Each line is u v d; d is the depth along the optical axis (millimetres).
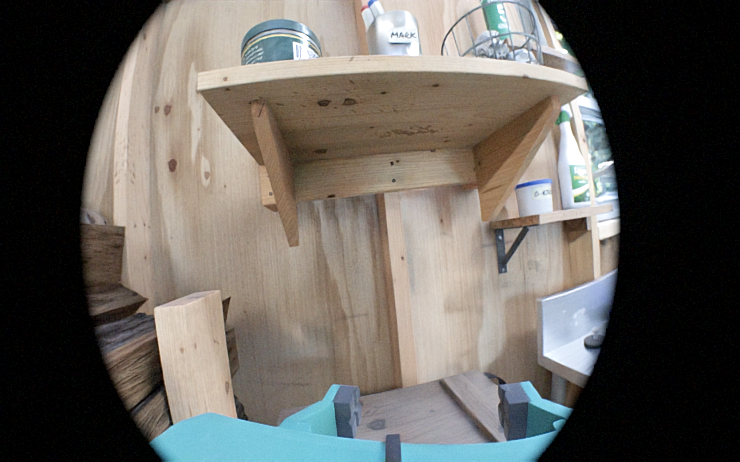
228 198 574
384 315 600
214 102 256
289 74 240
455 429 267
